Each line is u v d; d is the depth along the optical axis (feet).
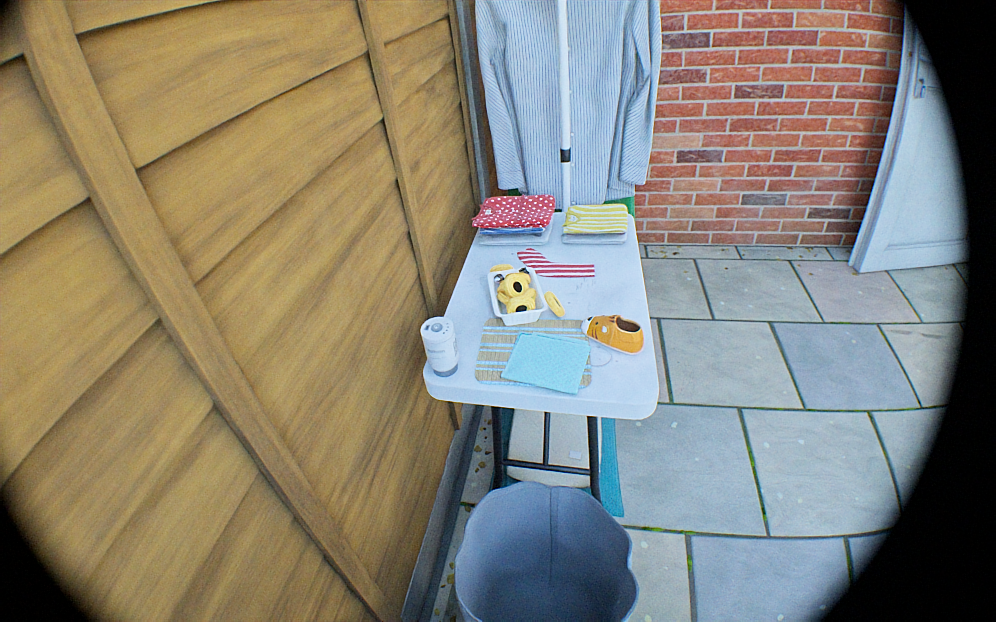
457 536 4.185
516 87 4.181
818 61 5.531
